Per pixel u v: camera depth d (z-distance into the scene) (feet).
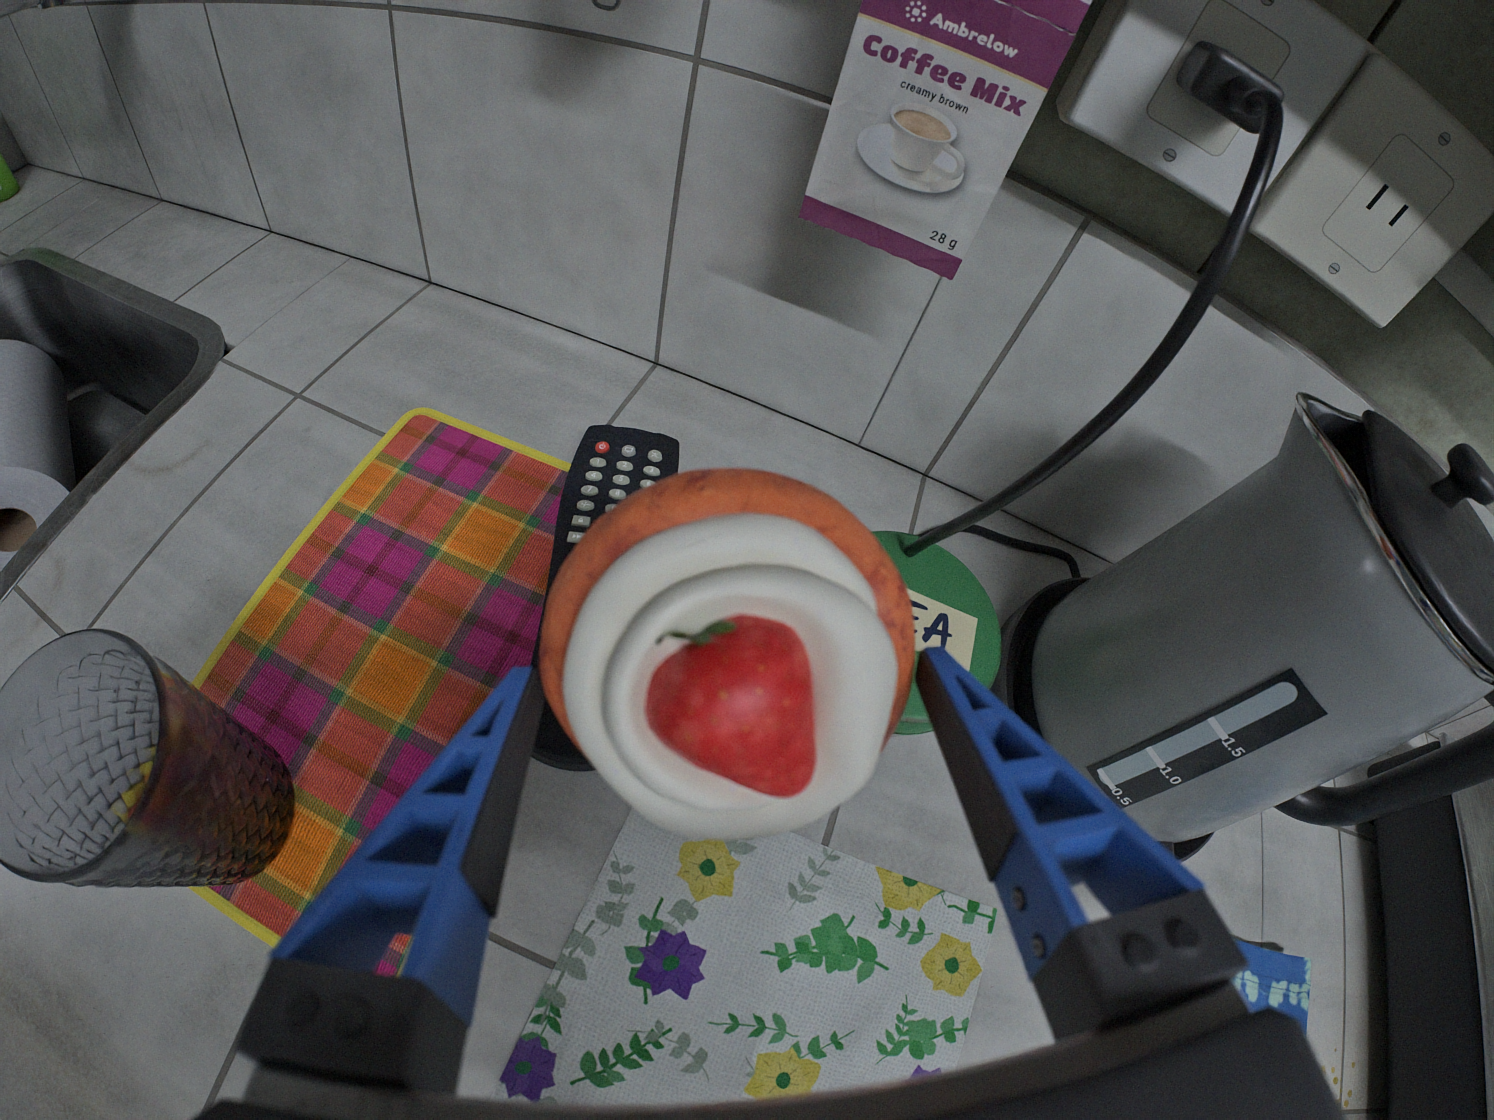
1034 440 1.136
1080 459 1.130
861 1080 0.670
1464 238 0.469
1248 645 0.601
